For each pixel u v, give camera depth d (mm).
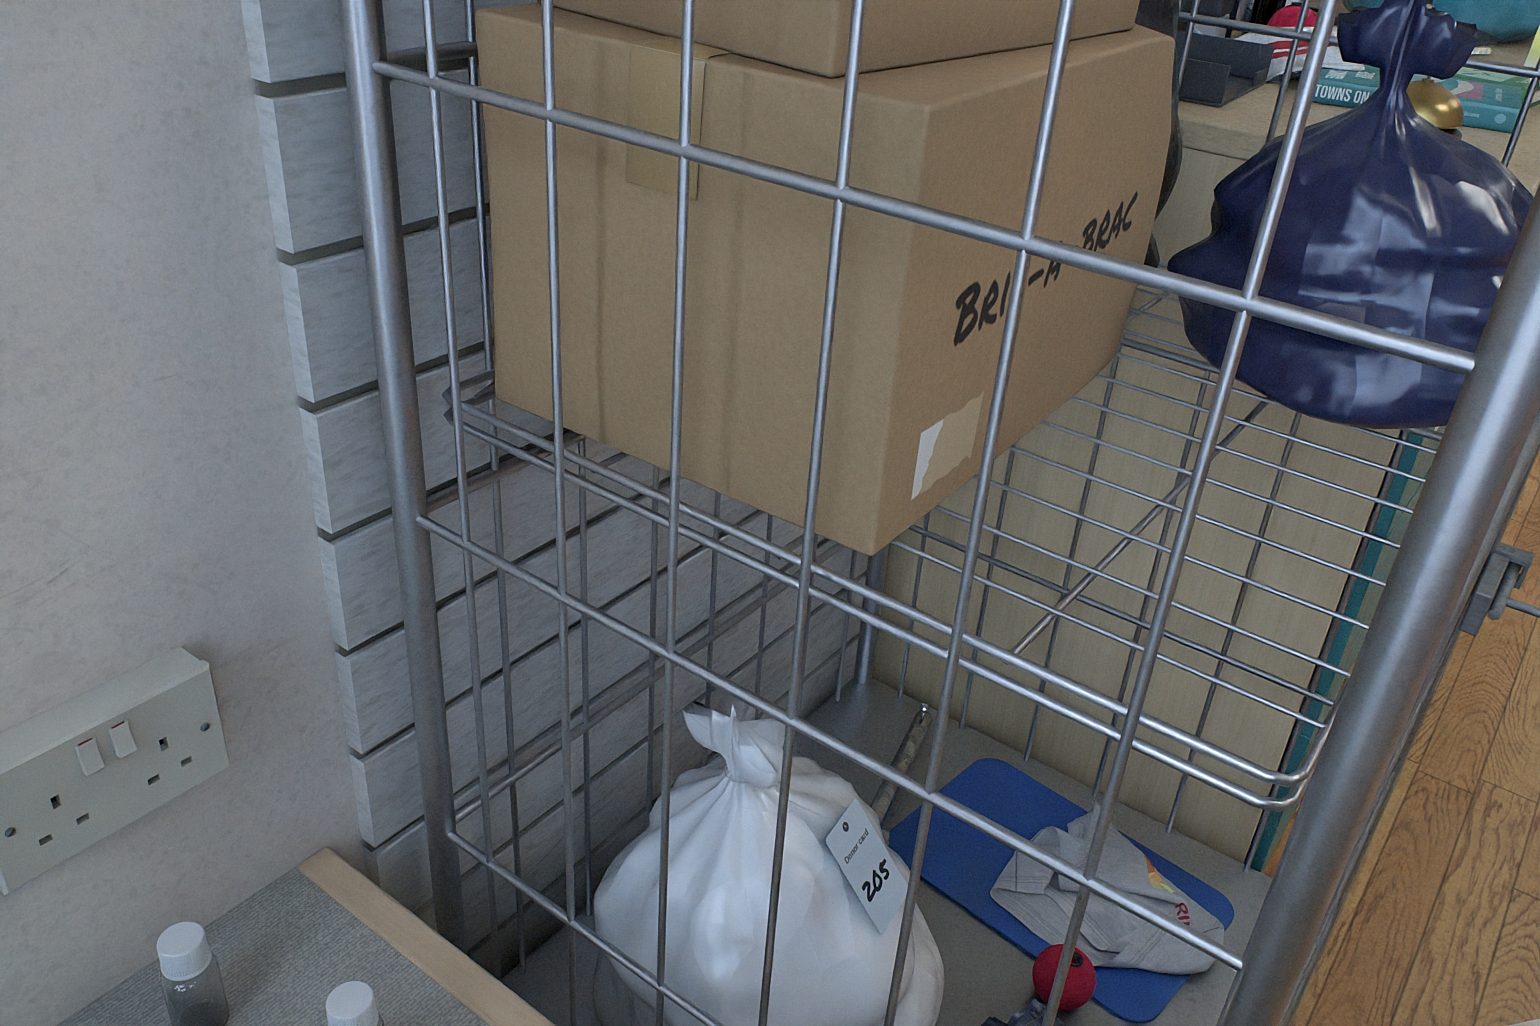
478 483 891
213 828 875
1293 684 1240
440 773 962
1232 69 1348
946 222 509
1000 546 1490
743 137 607
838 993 966
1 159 612
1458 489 419
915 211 517
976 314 665
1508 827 1685
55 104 623
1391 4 789
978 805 1414
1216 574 1331
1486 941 1509
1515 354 393
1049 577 1464
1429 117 1104
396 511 840
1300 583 1277
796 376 646
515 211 724
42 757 708
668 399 706
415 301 831
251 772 885
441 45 736
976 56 656
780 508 690
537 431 977
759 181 611
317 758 933
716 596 1295
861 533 663
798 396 650
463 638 993
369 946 895
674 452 663
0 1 587
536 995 1163
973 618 1558
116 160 657
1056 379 814
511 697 1017
